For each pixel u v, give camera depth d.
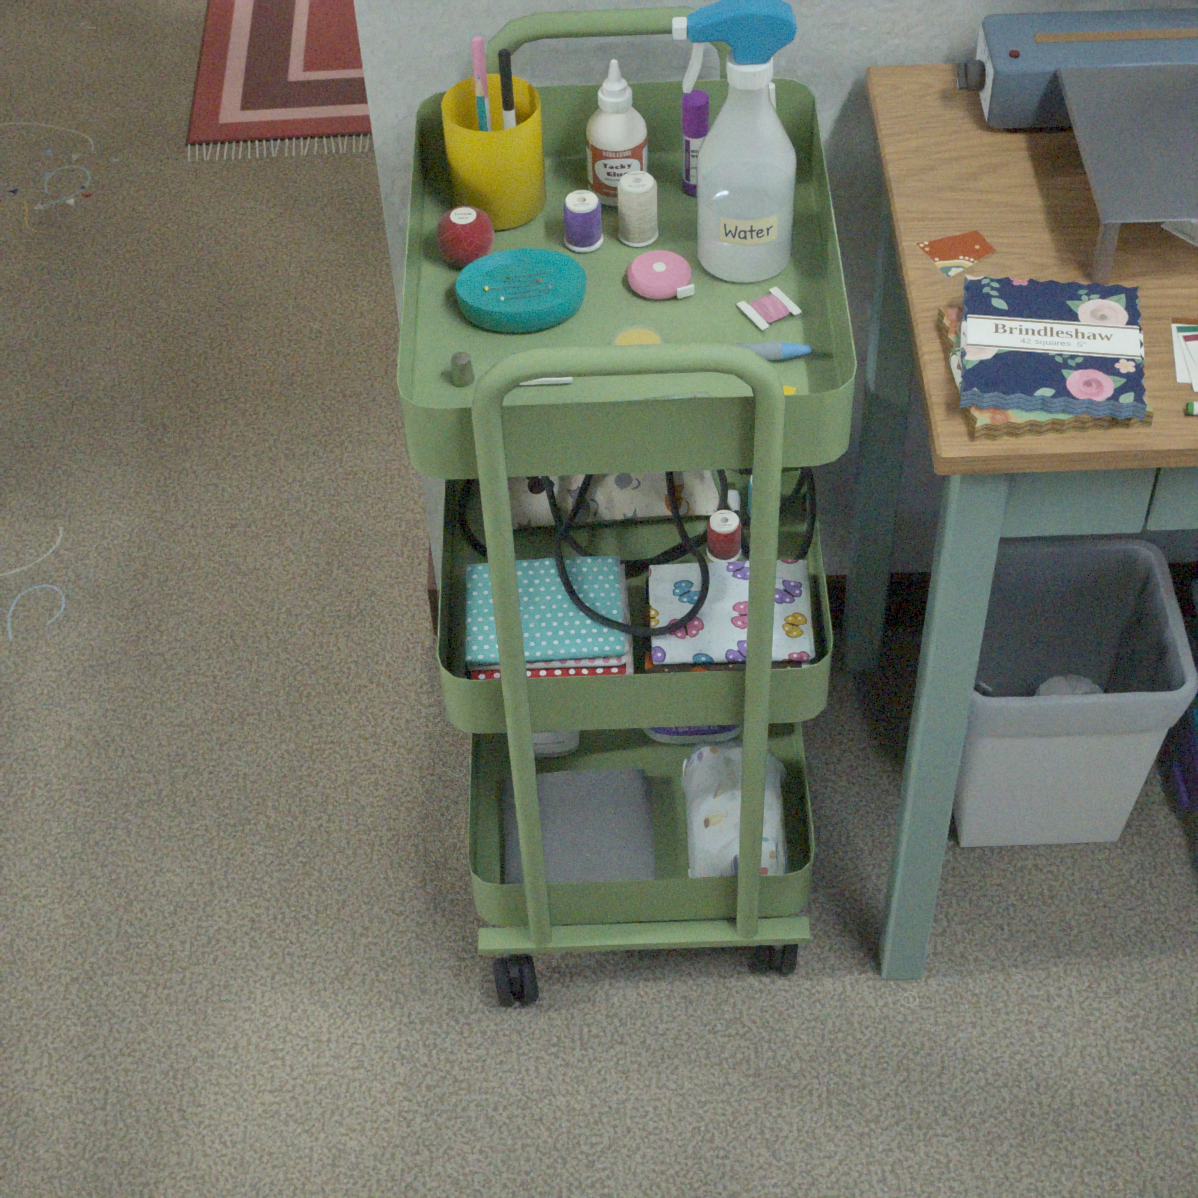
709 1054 1.934
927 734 1.673
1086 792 1.994
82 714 2.233
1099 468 1.408
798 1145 1.870
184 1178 1.866
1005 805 2.010
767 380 1.369
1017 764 1.947
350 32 3.092
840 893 2.049
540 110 1.604
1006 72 1.583
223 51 3.069
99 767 2.184
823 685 1.677
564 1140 1.880
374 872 2.084
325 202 2.823
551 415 1.419
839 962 1.996
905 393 1.913
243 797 2.152
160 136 2.939
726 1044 1.941
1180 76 1.566
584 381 1.531
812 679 1.658
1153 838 2.081
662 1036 1.949
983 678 2.105
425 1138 1.886
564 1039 1.950
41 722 2.227
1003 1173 1.845
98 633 2.311
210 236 2.781
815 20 1.687
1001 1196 1.830
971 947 2.003
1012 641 2.066
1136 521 1.498
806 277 1.603
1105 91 1.556
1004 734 1.893
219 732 2.211
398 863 2.090
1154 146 1.508
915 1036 1.940
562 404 1.411
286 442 2.508
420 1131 1.891
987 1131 1.872
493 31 1.689
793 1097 1.902
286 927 2.043
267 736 2.205
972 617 1.560
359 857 2.097
